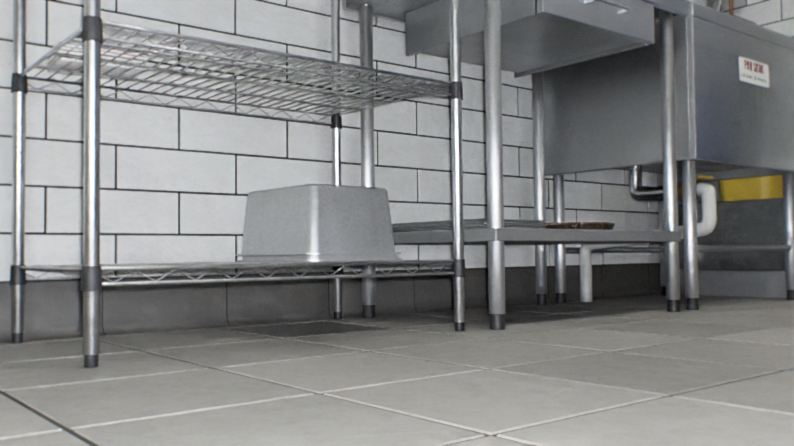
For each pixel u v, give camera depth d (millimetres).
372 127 2156
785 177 2689
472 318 2065
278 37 2068
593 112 2519
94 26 1238
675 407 854
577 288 2814
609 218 2951
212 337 1659
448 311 2332
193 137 1905
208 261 1917
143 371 1174
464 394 948
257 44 2027
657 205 3157
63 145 1712
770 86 2540
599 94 2502
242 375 1134
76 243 1722
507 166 2607
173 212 1865
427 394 951
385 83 1623
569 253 2698
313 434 746
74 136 1728
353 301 2187
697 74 2258
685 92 2265
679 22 2284
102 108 1769
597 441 704
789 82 2627
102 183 1763
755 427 753
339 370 1161
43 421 820
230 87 1973
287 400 923
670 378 1049
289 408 874
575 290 2807
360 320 2043
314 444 707
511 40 2123
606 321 1932
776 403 870
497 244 1754
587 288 2683
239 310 1965
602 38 2114
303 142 2104
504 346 1439
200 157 1914
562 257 2649
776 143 2551
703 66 2281
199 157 1913
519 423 783
